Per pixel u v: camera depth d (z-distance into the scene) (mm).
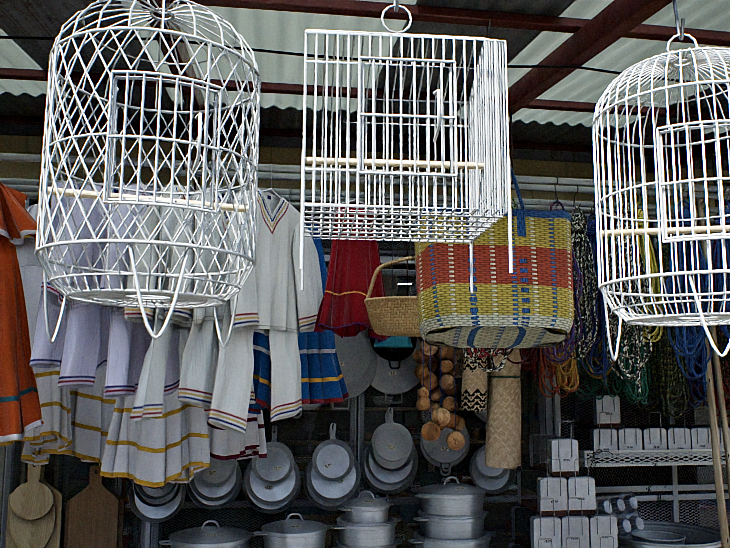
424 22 2178
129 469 2840
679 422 3895
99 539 3287
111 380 2242
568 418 3811
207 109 763
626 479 3810
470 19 2029
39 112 3369
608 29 1882
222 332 2326
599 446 3380
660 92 2865
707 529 3364
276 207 2565
